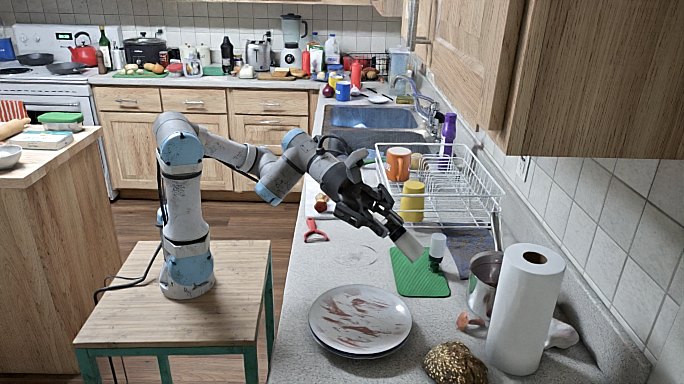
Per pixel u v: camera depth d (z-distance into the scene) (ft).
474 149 5.617
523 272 2.551
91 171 6.777
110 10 11.269
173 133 2.776
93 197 6.848
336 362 2.892
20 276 5.848
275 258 9.272
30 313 6.096
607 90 1.866
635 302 2.668
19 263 5.765
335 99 8.737
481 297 3.235
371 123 8.394
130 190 11.400
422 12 3.741
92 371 3.278
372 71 10.277
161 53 10.601
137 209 10.990
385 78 10.543
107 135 10.477
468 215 4.685
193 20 11.362
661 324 2.453
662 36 1.778
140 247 4.243
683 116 1.911
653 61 1.818
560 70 1.833
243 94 10.079
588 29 1.768
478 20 2.208
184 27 11.431
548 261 2.628
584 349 3.043
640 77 1.844
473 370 2.715
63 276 6.133
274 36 11.517
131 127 10.404
